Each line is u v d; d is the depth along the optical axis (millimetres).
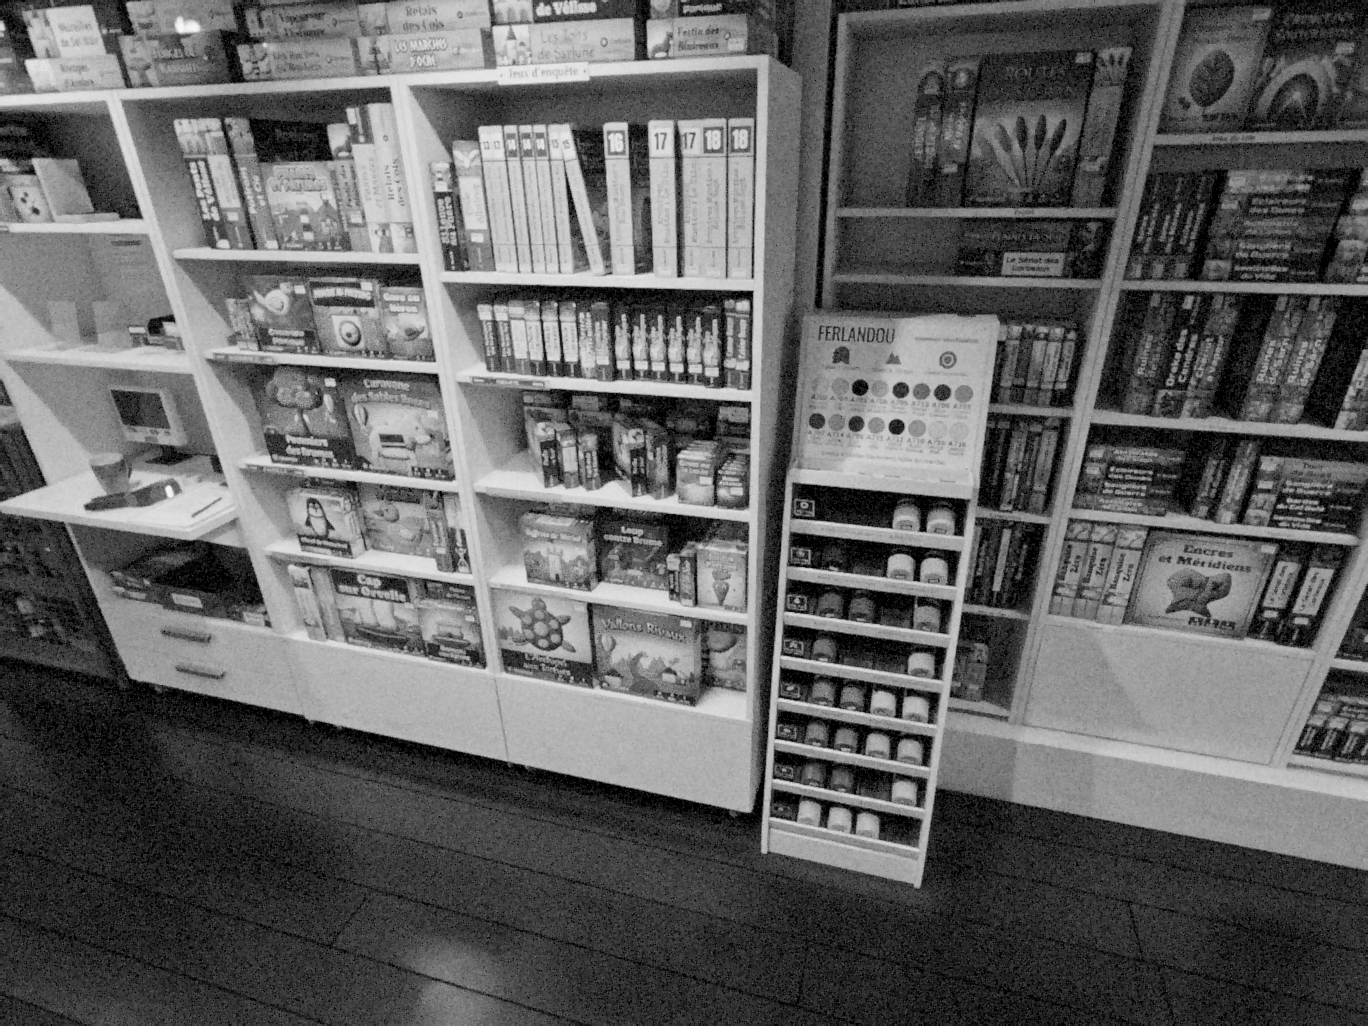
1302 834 2105
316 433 2079
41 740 2659
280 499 2371
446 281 1752
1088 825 2254
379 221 1746
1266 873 2094
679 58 1409
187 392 2634
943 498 1819
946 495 1704
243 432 2211
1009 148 1688
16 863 2184
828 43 1690
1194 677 2072
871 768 2121
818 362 1814
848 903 2028
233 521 2290
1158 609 2040
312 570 2308
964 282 1820
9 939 1966
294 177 1764
